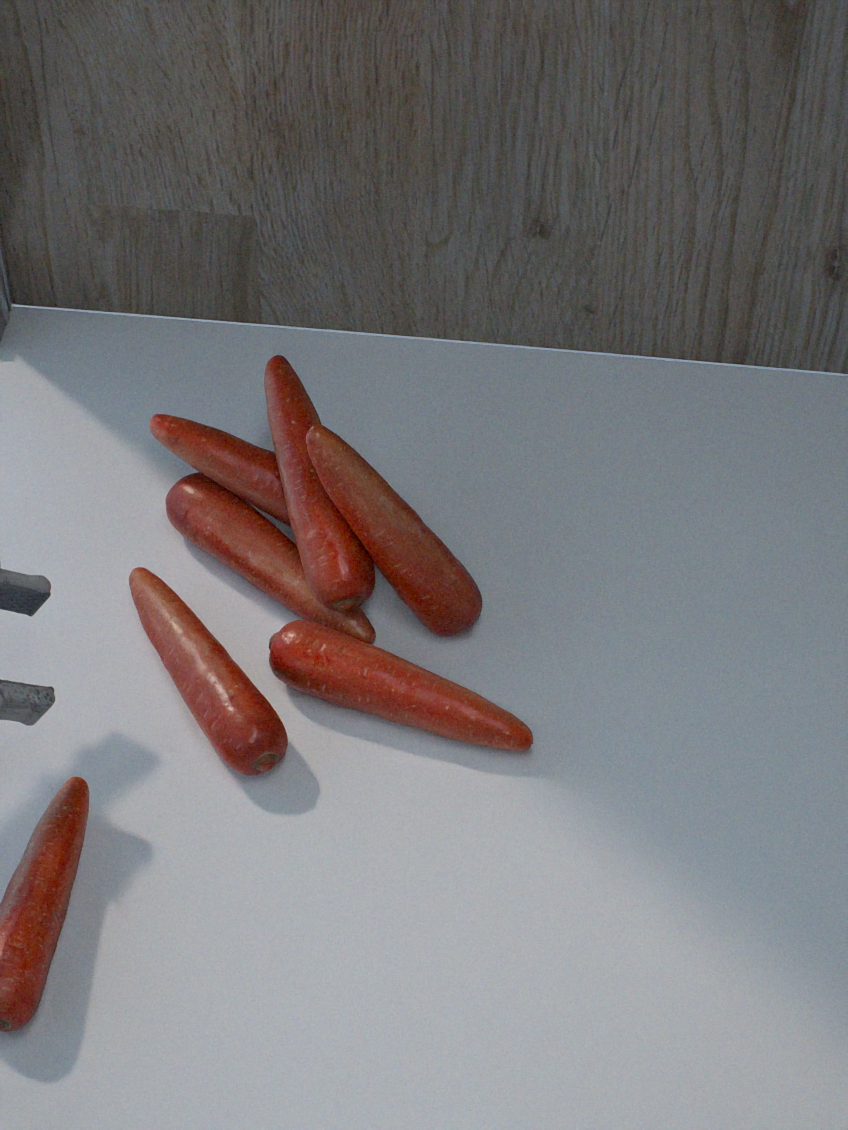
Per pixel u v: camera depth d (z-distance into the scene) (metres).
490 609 1.501
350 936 1.368
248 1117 1.304
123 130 1.520
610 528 1.538
